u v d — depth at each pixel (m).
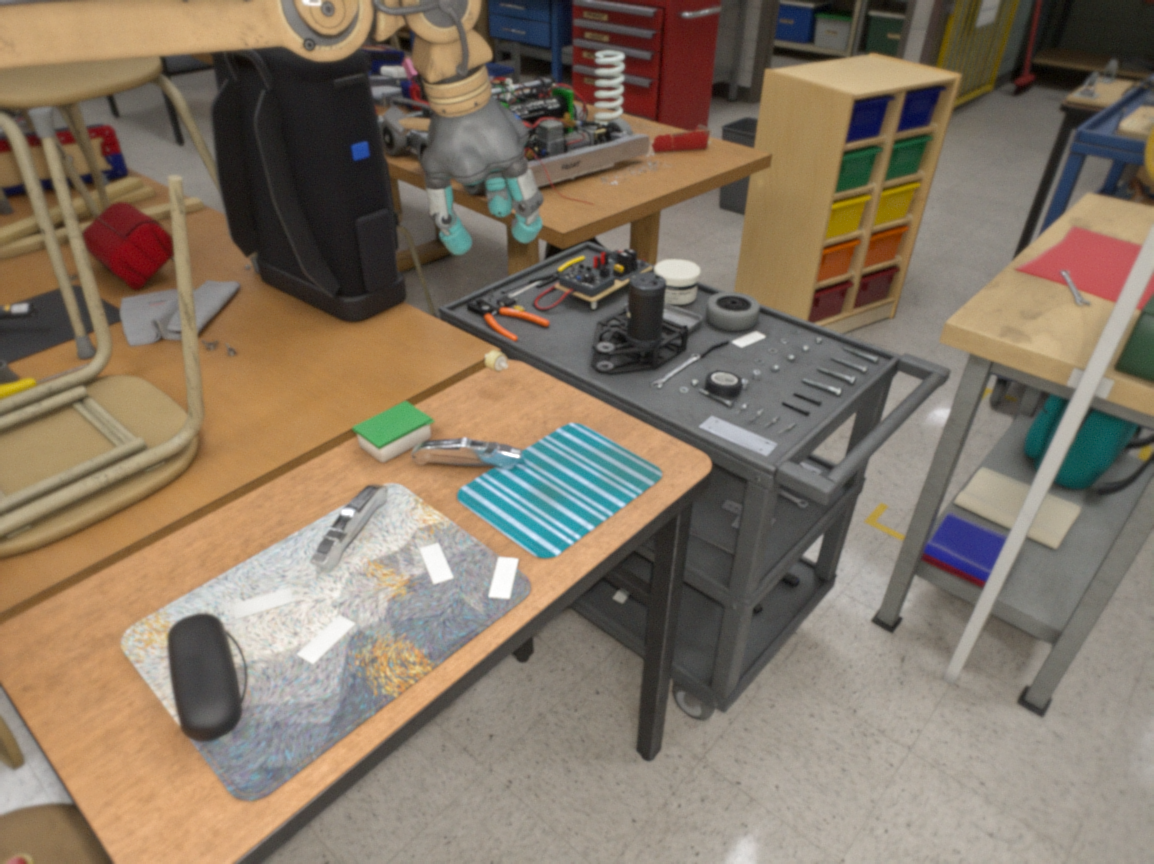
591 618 1.704
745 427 1.273
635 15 3.737
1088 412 1.868
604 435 1.213
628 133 2.314
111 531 1.067
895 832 1.493
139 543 1.057
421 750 1.623
